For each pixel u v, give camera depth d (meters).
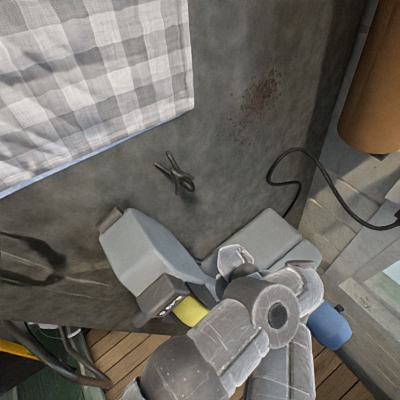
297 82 0.294
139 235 0.220
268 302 0.068
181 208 0.322
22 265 0.227
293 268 0.081
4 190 0.172
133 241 0.220
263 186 0.429
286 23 0.226
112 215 0.235
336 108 0.417
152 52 0.169
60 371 0.594
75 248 0.254
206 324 0.067
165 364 0.058
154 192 0.270
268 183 0.434
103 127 0.183
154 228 0.264
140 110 0.192
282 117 0.323
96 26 0.141
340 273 0.786
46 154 0.172
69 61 0.145
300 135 0.387
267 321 0.067
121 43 0.155
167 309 0.206
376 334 0.875
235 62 0.220
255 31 0.212
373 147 0.277
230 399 1.294
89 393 1.418
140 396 0.055
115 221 0.237
